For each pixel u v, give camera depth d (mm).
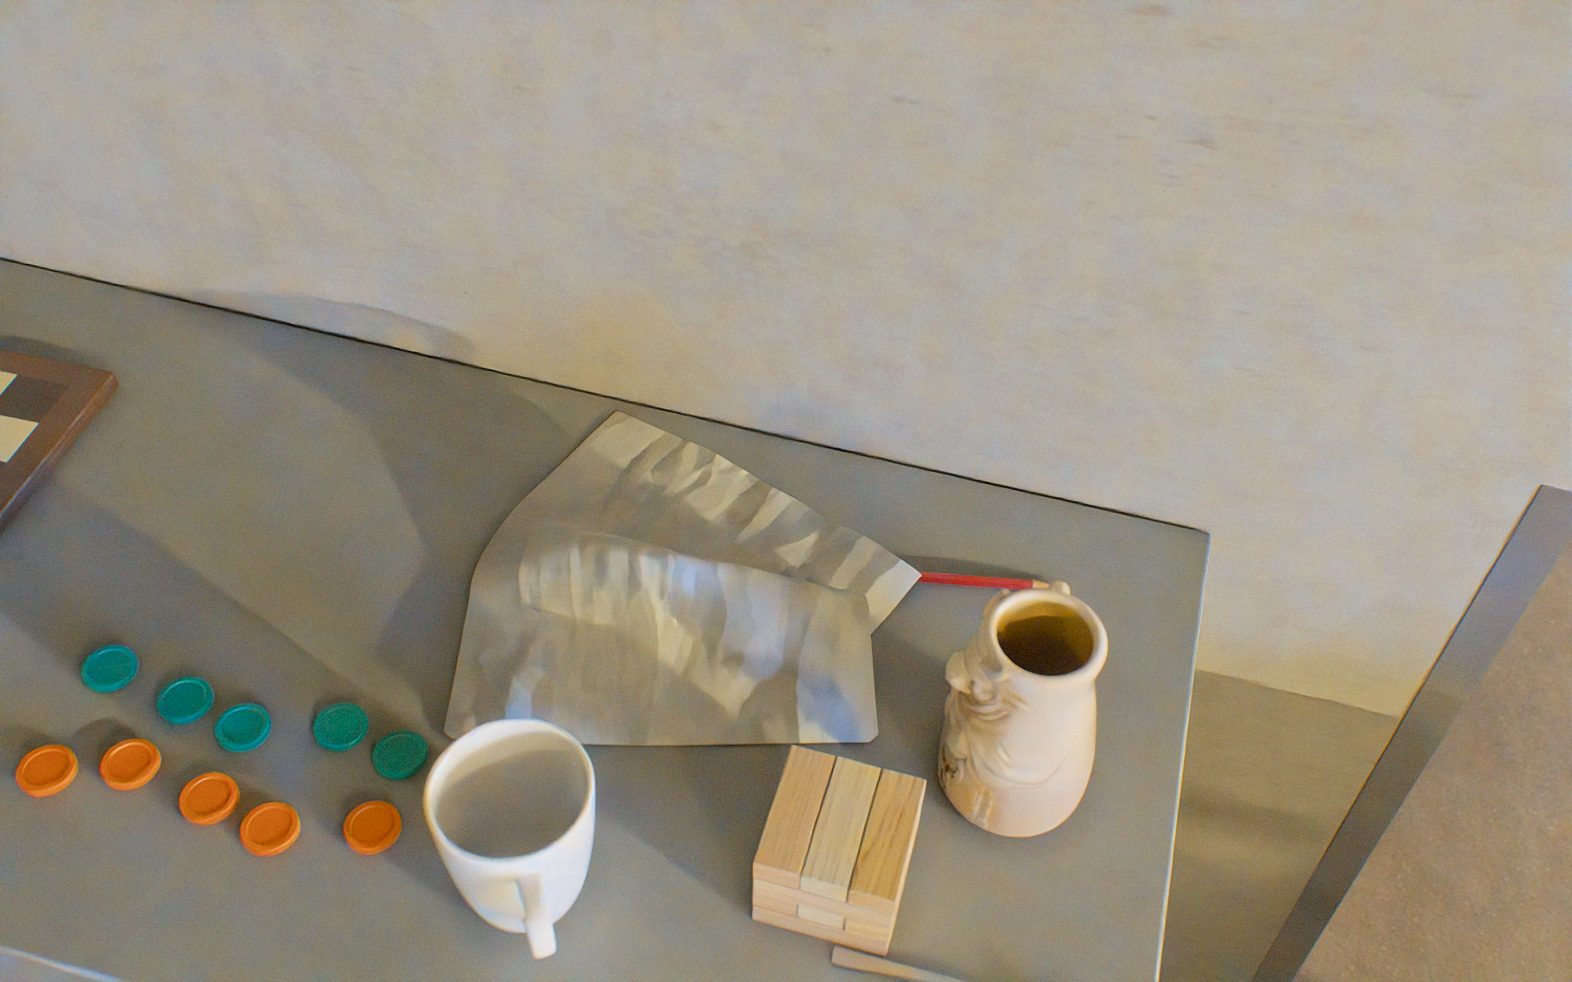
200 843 863
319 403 1093
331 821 874
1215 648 1134
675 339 1054
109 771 886
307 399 1095
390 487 1043
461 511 1031
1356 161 824
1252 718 1181
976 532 1035
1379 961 1813
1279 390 946
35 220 1145
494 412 1094
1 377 1077
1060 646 850
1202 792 1267
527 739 815
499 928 830
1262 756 1211
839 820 818
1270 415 962
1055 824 877
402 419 1085
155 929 829
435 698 931
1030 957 835
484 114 959
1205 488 1021
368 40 943
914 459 1076
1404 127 803
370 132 995
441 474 1052
